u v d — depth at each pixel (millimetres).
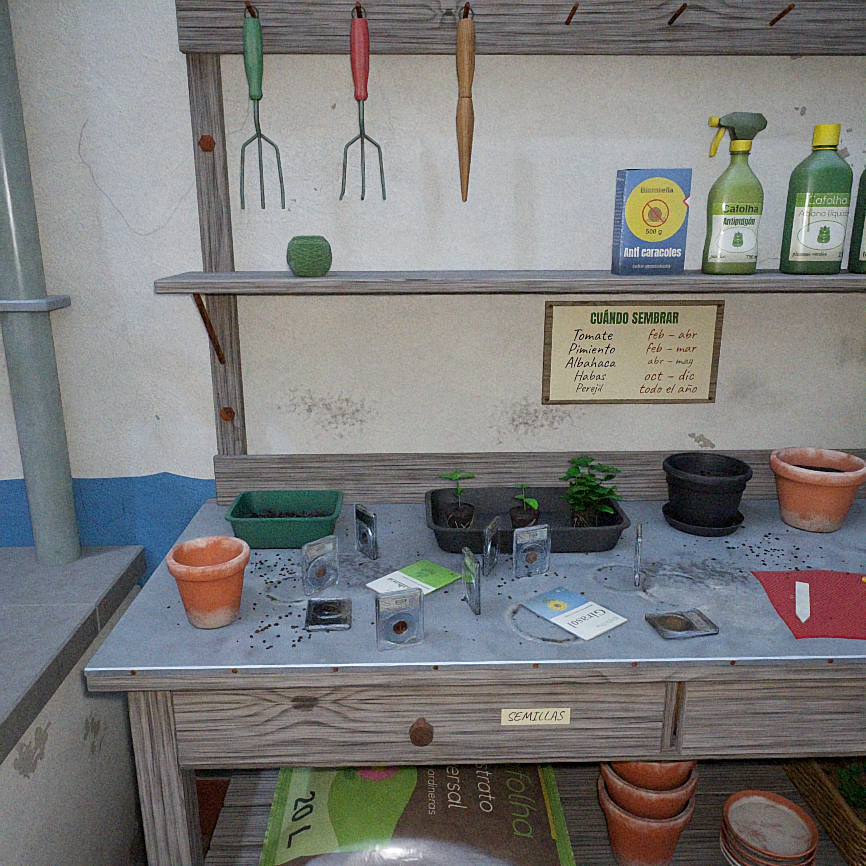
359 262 1402
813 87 1342
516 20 1248
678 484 1321
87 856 1289
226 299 1376
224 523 1382
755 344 1463
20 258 1296
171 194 1362
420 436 1494
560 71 1325
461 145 1251
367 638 1003
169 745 1016
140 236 1380
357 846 1234
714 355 1457
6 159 1253
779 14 1224
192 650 976
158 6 1282
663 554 1251
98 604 1308
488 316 1435
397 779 1332
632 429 1502
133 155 1343
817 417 1505
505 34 1253
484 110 1338
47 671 1124
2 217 1271
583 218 1392
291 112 1331
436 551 1264
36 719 1132
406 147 1351
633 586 1143
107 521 1524
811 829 1281
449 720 994
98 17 1284
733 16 1255
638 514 1419
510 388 1473
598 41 1260
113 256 1388
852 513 1422
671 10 1250
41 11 1279
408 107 1334
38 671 1106
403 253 1400
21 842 1074
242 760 1002
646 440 1508
